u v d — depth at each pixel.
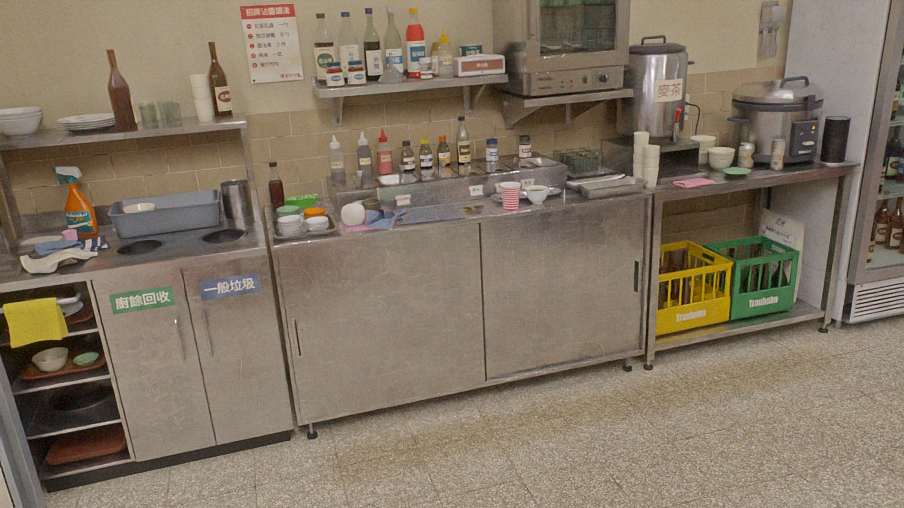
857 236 3.231
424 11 2.950
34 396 2.619
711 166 3.165
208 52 2.757
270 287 2.533
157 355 2.491
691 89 3.445
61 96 2.658
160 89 2.749
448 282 2.728
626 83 3.076
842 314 3.466
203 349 2.533
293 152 2.974
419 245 2.642
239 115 2.771
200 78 2.595
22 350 2.569
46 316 2.267
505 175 2.919
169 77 2.744
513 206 2.733
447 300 2.752
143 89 2.731
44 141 2.449
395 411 2.971
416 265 2.665
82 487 2.610
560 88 2.803
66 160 2.732
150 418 2.558
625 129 3.143
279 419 2.712
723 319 3.315
